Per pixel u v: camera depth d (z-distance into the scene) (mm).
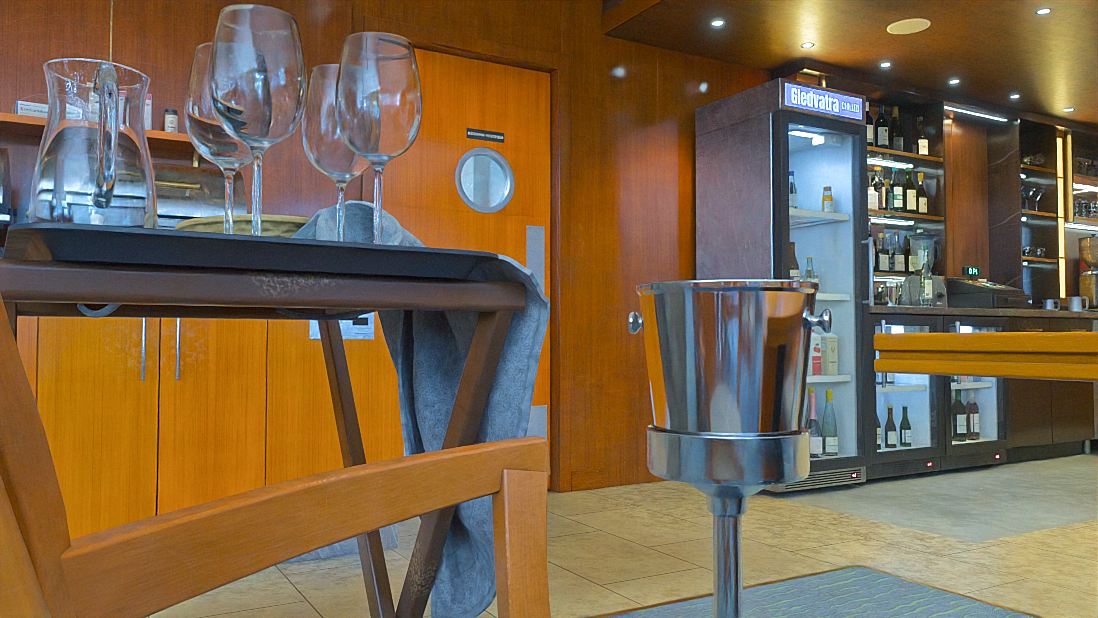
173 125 3105
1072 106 5580
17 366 405
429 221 3803
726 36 4278
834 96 4107
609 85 4268
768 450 841
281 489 521
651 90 4403
